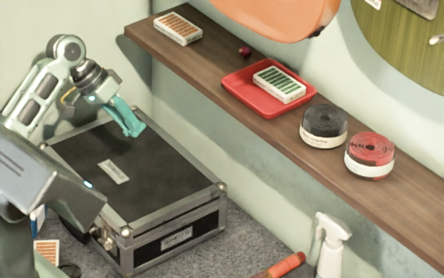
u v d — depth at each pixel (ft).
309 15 5.379
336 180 6.543
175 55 7.527
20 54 7.882
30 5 7.714
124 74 8.685
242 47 7.519
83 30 8.163
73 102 7.172
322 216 7.330
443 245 6.133
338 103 7.139
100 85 7.086
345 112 6.808
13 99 7.043
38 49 7.969
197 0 7.982
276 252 8.169
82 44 7.034
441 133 6.479
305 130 6.779
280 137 6.851
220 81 7.304
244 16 5.804
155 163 8.204
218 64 7.461
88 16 8.125
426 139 6.601
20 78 7.997
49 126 8.436
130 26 7.796
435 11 5.519
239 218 8.449
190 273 7.963
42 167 4.591
